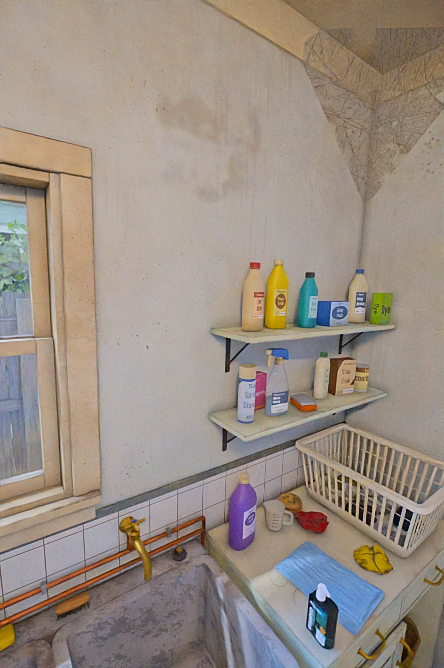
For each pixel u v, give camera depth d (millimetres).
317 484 1424
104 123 859
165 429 1110
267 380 1360
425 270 1369
